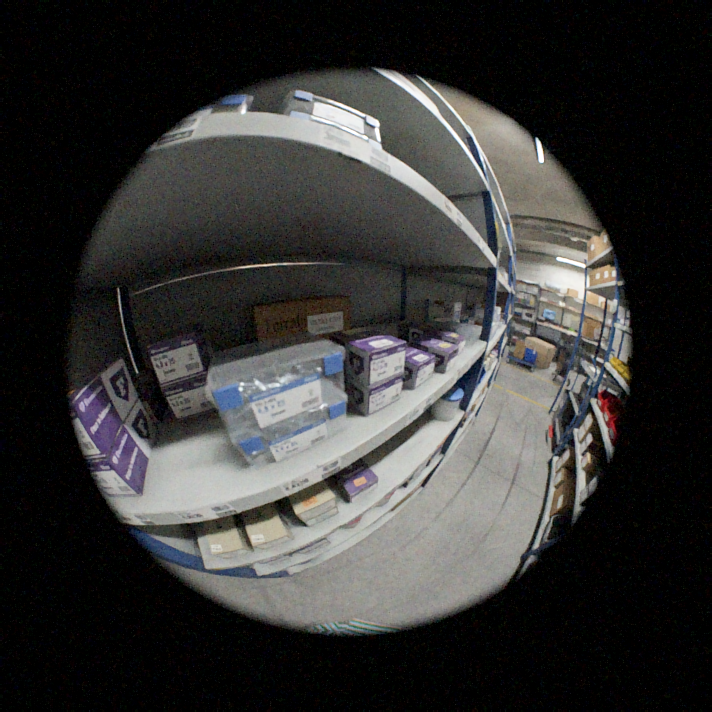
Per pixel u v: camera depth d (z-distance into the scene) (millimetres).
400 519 719
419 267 628
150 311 233
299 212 159
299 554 295
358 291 589
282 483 118
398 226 213
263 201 116
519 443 995
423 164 255
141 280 184
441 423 536
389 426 188
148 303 224
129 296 178
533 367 2116
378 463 416
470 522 557
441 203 135
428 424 541
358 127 75
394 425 195
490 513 552
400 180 96
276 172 76
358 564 456
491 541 357
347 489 298
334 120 61
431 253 374
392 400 220
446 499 782
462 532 513
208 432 158
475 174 221
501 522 446
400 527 665
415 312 828
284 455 139
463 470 966
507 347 3459
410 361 248
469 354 371
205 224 121
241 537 164
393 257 492
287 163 68
